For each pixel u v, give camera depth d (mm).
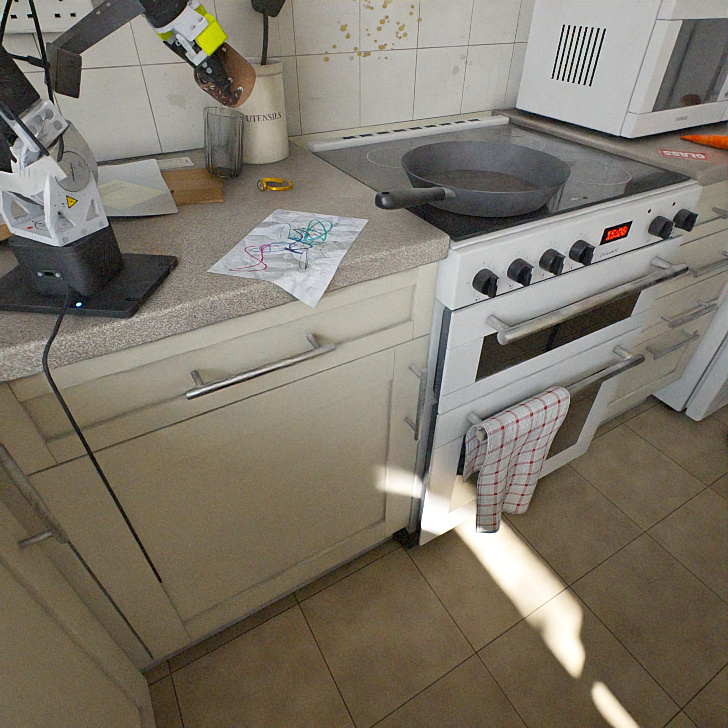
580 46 1067
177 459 673
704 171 919
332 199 774
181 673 1046
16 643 471
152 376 588
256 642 1097
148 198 744
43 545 636
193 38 501
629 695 1022
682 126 1106
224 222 698
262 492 822
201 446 682
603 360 1102
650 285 881
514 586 1204
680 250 1094
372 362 769
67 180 465
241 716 986
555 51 1123
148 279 547
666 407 1712
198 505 759
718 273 1285
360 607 1160
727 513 1374
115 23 506
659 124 1059
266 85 838
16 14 721
